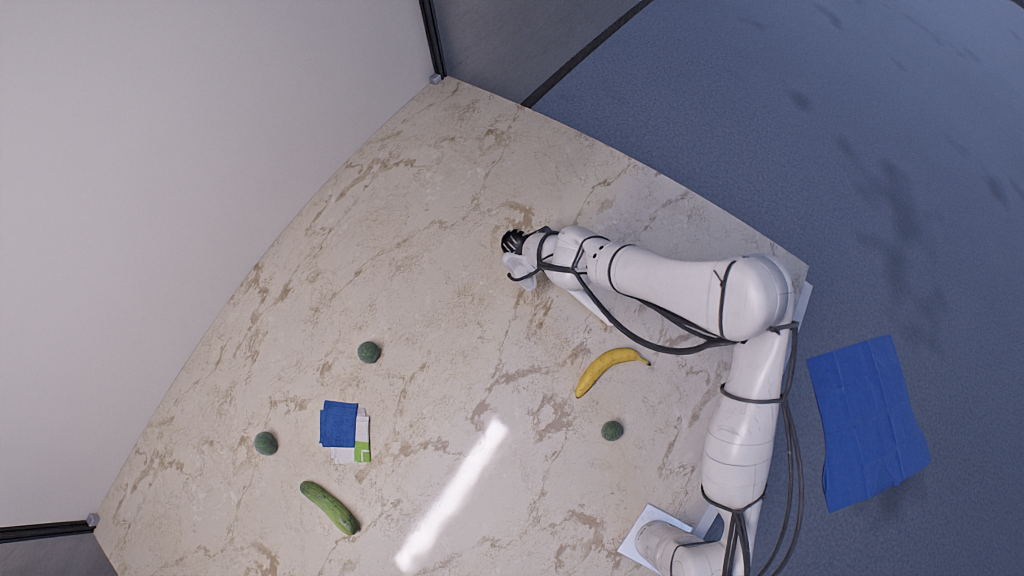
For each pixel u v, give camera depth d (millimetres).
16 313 442
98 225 549
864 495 1344
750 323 382
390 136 1181
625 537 766
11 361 453
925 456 1373
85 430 656
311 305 980
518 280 817
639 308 965
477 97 1233
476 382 907
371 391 900
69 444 620
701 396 882
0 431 455
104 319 635
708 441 460
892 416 1462
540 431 865
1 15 263
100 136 480
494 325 956
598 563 752
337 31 838
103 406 693
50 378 541
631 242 1030
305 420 872
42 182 416
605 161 1126
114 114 485
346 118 1050
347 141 1108
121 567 686
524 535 781
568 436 860
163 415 862
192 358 926
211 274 893
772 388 427
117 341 685
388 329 955
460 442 858
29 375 494
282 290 998
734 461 423
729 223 1050
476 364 922
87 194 503
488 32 1451
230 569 720
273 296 992
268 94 781
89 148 471
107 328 649
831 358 1592
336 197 1102
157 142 595
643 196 1081
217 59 616
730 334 405
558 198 1081
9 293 421
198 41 557
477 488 820
